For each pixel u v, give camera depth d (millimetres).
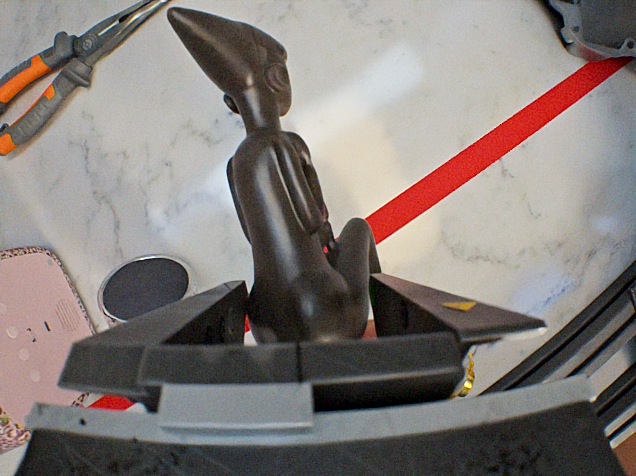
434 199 295
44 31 267
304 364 53
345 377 52
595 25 271
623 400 297
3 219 289
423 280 304
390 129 287
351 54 278
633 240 304
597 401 320
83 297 301
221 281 301
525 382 290
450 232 299
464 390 288
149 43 273
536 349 316
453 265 303
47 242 294
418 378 53
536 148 291
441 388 56
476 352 315
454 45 278
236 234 296
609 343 277
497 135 289
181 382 51
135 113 281
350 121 286
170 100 280
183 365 53
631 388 307
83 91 276
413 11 274
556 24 275
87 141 283
